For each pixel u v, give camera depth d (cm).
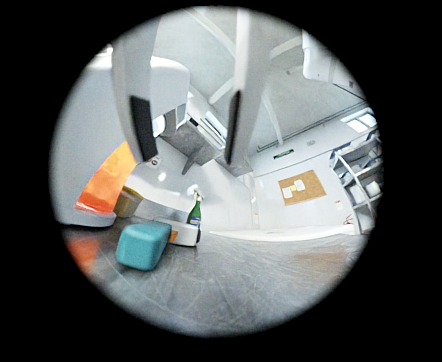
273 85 114.9
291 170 146.8
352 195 45.3
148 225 7.1
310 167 118.2
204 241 19.2
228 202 89.6
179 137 52.4
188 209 52.8
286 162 163.3
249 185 158.7
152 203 36.5
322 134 114.0
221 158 93.8
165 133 24.3
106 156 5.7
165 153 53.7
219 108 184.2
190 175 64.4
